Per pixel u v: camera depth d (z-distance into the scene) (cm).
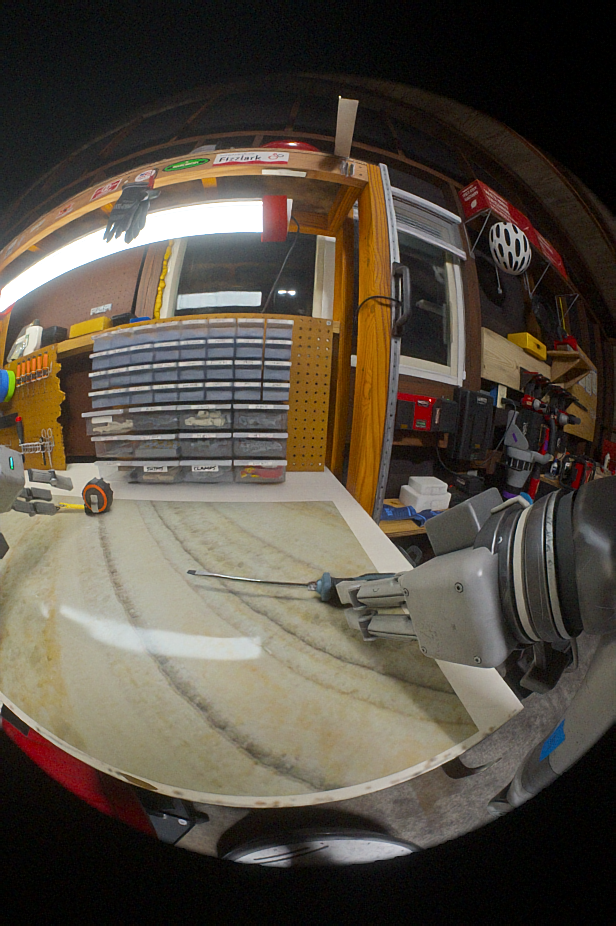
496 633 5.7
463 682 13.0
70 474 55.0
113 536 31.3
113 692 9.7
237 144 37.4
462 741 7.2
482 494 9.9
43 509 23.0
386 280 38.9
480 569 6.8
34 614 12.2
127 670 12.4
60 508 35.3
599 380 115.1
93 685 9.3
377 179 28.7
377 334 42.2
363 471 50.0
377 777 6.2
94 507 35.5
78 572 21.6
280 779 6.4
